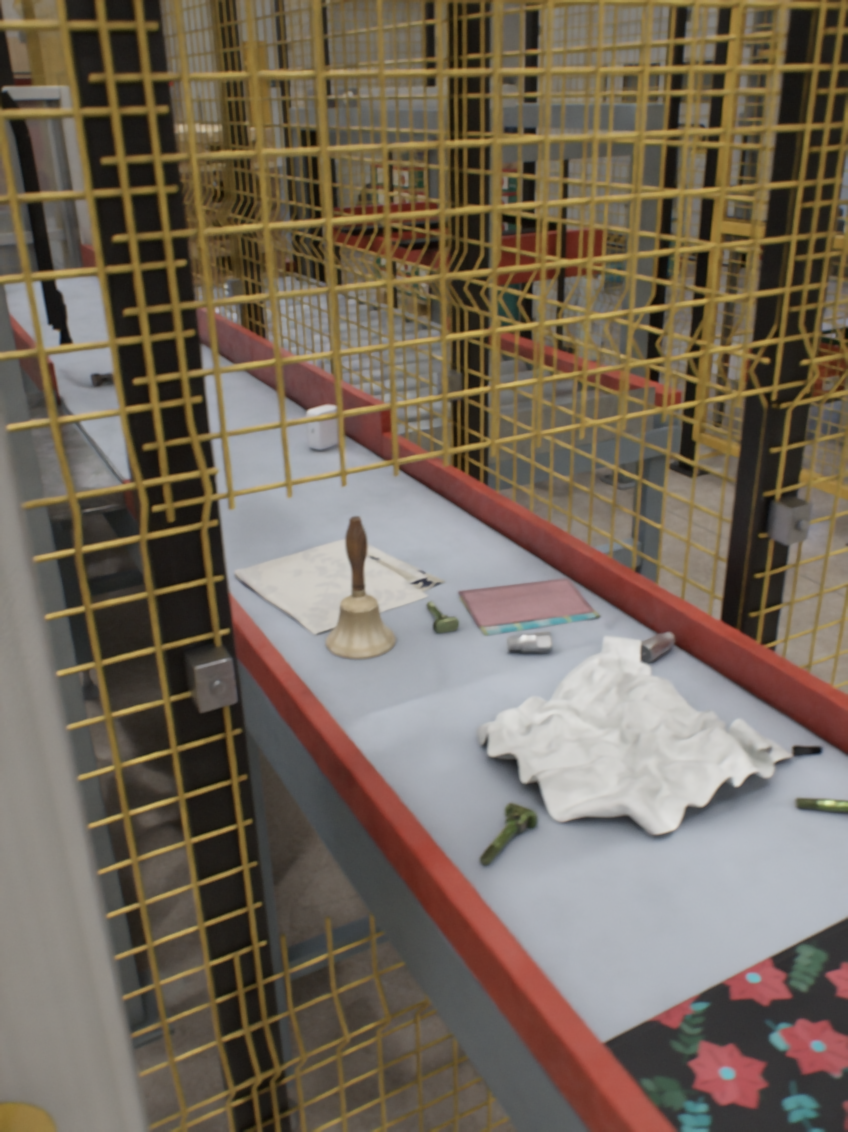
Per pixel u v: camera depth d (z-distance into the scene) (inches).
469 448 35.50
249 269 96.58
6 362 51.74
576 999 28.51
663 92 44.04
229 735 34.86
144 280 28.42
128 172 27.21
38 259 89.10
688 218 44.09
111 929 67.69
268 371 88.78
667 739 38.22
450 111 59.74
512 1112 29.12
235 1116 42.53
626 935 30.62
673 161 161.22
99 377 89.86
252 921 38.44
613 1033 27.46
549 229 164.52
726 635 43.55
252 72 27.43
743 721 40.76
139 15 25.63
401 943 34.61
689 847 34.09
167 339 29.19
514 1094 28.69
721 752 36.91
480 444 35.72
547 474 101.42
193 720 34.43
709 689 42.97
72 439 76.09
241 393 87.14
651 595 47.41
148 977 75.61
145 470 30.44
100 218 27.36
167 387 29.84
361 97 68.86
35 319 27.07
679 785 36.08
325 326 147.96
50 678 18.01
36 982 20.20
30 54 170.81
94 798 63.43
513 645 45.72
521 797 36.68
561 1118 26.26
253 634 44.49
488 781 37.57
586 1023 27.77
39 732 18.27
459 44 57.38
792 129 37.17
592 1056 24.77
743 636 43.43
